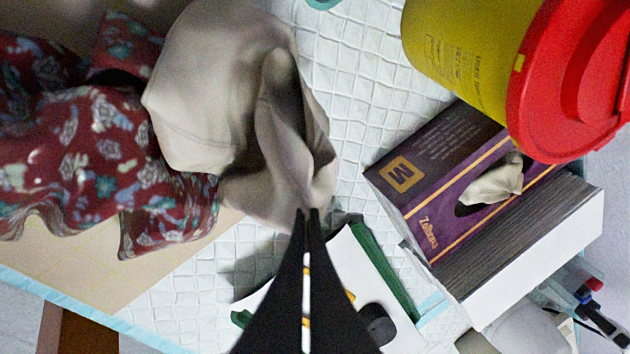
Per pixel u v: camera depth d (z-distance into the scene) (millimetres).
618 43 215
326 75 332
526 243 422
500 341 568
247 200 258
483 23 246
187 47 218
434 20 290
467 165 364
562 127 255
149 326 397
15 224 231
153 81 207
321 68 326
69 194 209
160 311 393
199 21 223
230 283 414
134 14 249
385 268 501
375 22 325
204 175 315
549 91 229
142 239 278
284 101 208
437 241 410
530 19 216
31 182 186
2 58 189
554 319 664
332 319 106
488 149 365
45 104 184
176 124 218
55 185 195
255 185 266
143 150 225
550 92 230
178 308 401
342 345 97
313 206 181
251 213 249
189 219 282
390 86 366
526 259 428
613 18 206
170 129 222
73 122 192
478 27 250
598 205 434
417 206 364
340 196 414
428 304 627
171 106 211
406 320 603
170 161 243
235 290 422
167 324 406
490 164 378
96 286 344
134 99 216
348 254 466
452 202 385
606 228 530
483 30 246
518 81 217
